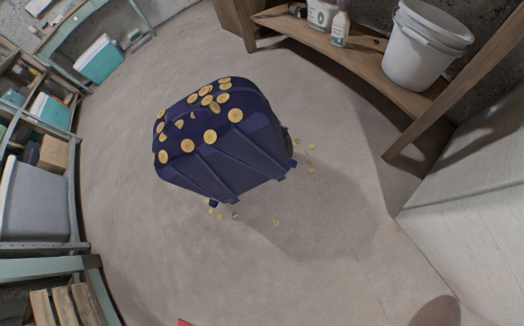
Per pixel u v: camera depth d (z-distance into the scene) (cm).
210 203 49.6
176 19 119.2
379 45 53.0
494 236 18.6
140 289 48.4
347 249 54.4
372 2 50.7
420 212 39.2
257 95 28.8
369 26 63.4
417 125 37.8
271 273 52.6
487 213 18.4
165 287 49.6
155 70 86.9
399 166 61.9
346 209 58.0
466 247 26.9
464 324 42.5
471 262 27.5
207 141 24.0
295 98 70.8
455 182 33.2
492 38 11.6
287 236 55.9
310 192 59.7
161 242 54.7
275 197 59.4
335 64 77.6
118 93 84.8
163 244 54.5
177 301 48.3
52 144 46.6
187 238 55.5
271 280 51.9
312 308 49.1
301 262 53.6
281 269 53.0
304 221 57.2
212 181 35.4
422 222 38.0
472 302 34.8
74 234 44.4
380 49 52.1
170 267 52.1
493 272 21.8
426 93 45.9
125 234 55.0
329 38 53.7
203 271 52.3
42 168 38.4
